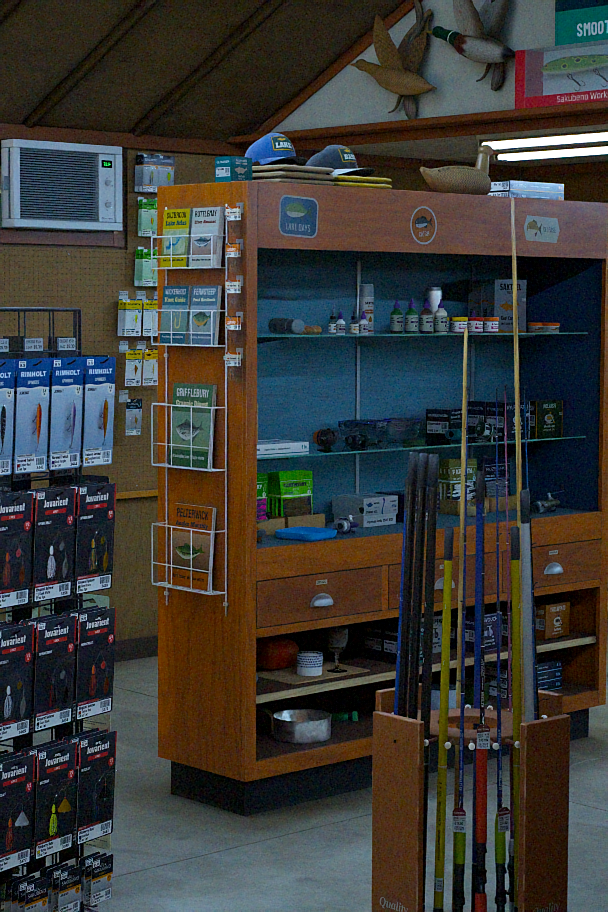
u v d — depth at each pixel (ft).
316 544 20.709
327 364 22.663
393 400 23.447
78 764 11.350
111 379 11.320
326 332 22.620
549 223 22.968
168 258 20.548
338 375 22.795
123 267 28.794
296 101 29.294
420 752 13.841
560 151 28.752
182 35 26.415
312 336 20.925
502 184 23.411
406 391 23.590
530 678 14.106
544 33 25.663
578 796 21.378
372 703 23.317
